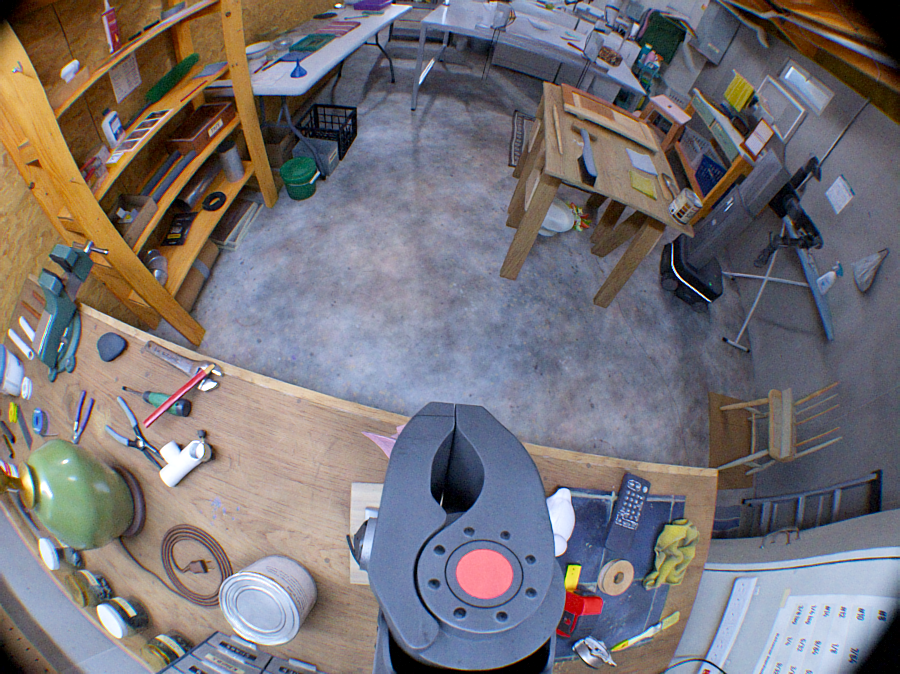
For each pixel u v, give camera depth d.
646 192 1.173
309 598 0.356
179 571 0.353
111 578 0.293
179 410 0.447
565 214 1.924
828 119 0.668
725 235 1.424
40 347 0.345
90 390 0.437
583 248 1.950
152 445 0.437
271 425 0.494
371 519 0.351
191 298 1.349
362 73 2.505
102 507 0.259
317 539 0.437
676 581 0.429
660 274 1.995
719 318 1.959
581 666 0.377
